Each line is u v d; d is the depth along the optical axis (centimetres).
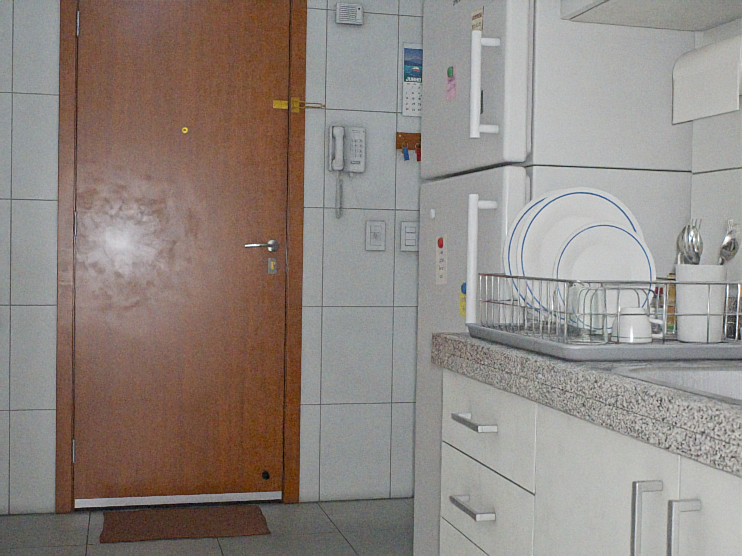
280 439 409.1
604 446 130.5
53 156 384.1
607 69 210.7
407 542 357.9
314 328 411.1
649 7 187.5
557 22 207.6
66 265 385.4
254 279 404.5
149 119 392.5
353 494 417.3
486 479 171.8
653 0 182.3
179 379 398.5
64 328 385.9
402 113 416.7
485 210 216.1
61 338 385.7
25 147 381.6
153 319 395.3
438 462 245.6
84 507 390.8
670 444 110.4
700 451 104.7
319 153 409.4
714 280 154.7
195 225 398.2
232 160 400.9
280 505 406.5
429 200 254.9
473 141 223.8
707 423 103.6
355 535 365.5
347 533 367.9
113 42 388.3
